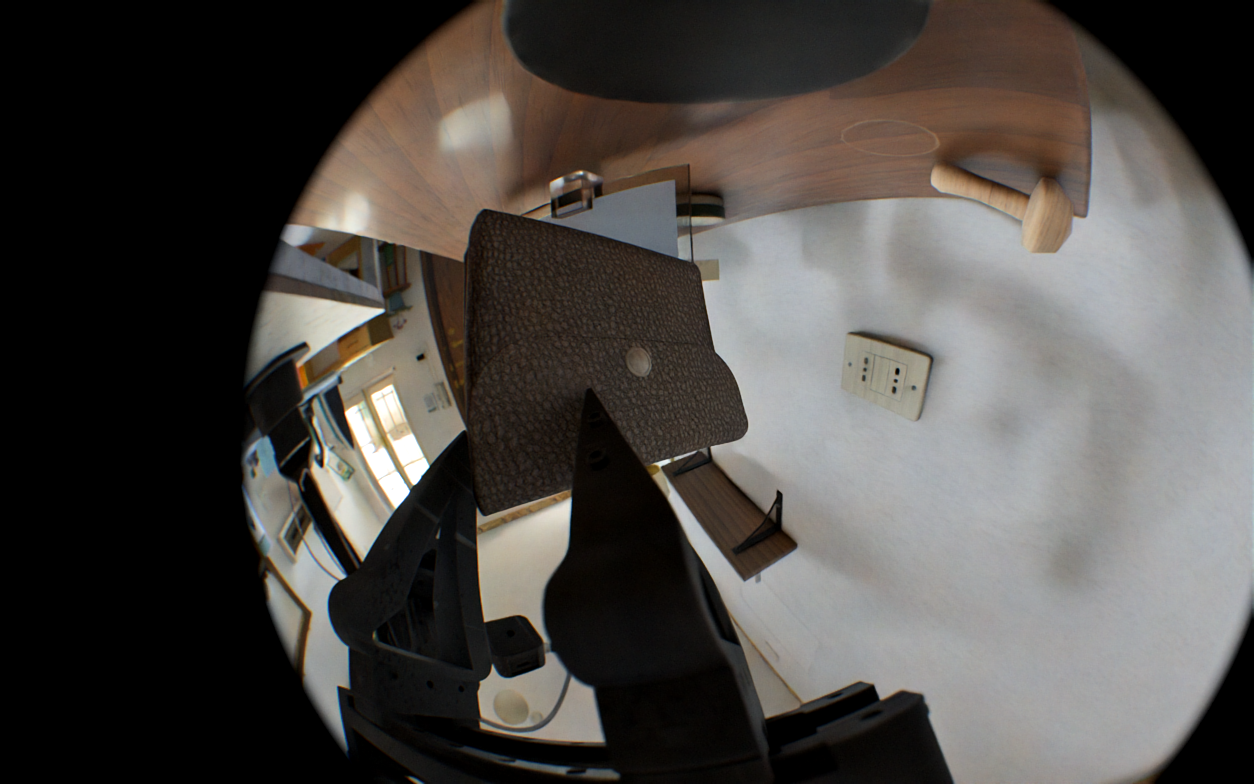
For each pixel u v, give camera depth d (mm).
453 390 1527
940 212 209
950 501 313
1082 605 175
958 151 97
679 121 93
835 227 313
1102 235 98
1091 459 165
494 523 2101
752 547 646
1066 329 159
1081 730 128
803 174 188
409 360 1191
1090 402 157
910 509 368
